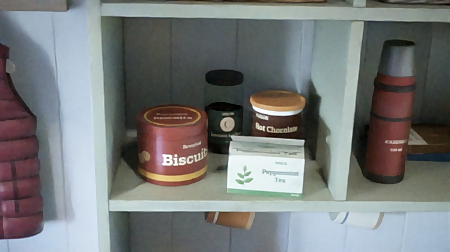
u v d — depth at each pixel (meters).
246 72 1.274
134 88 1.275
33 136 1.258
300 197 1.064
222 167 1.176
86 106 1.284
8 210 1.266
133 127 1.303
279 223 1.396
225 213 1.265
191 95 1.285
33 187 1.274
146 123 1.074
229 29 1.241
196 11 0.940
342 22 1.013
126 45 1.244
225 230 1.396
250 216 1.272
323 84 1.154
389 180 1.121
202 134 1.094
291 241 1.413
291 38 1.253
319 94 1.190
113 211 1.108
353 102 1.002
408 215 1.403
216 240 1.404
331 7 0.947
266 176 1.056
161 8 0.936
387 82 1.070
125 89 1.275
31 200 1.280
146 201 1.045
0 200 1.260
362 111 1.313
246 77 1.277
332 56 1.083
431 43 1.269
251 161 1.051
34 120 1.249
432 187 1.119
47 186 1.342
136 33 1.236
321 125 1.169
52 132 1.300
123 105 1.255
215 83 1.186
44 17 1.218
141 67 1.260
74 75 1.260
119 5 0.932
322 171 1.156
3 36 1.228
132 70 1.262
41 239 1.385
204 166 1.124
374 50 1.268
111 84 1.064
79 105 1.282
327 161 1.115
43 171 1.329
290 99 1.166
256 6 0.941
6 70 1.201
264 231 1.402
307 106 1.304
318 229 1.405
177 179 1.091
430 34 1.262
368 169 1.137
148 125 1.068
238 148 1.074
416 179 1.148
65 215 1.368
